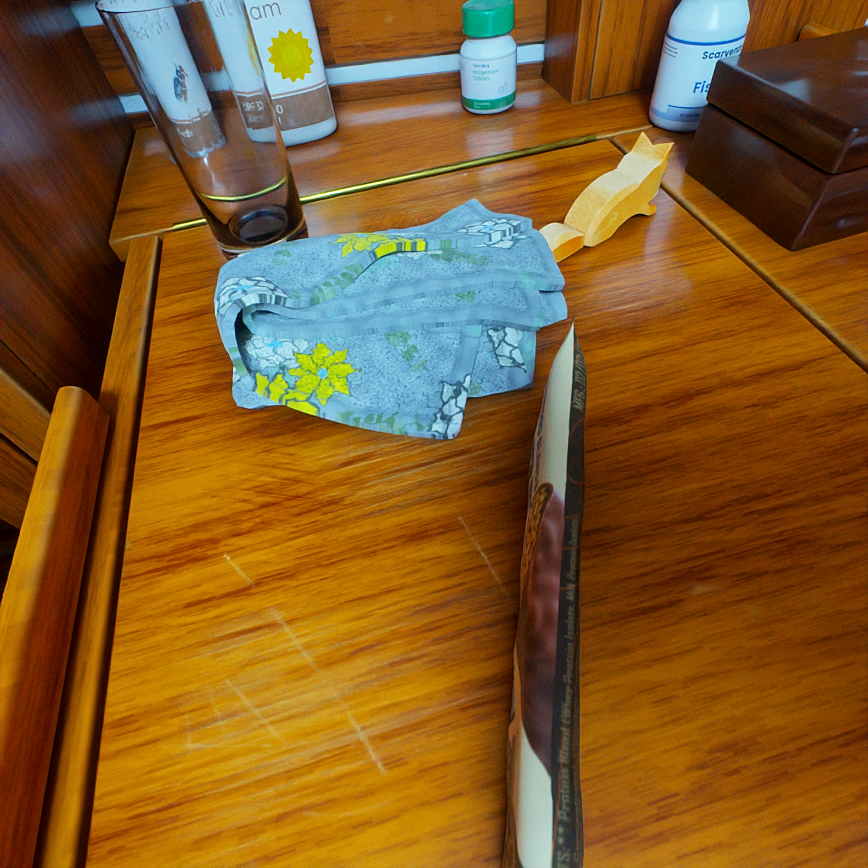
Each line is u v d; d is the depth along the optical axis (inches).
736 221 12.38
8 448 10.30
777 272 11.13
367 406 9.23
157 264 13.55
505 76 16.28
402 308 9.78
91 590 7.91
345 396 9.24
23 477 10.96
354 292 9.90
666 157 11.67
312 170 15.75
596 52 16.09
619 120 16.13
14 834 5.62
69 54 15.09
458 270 10.00
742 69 11.42
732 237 12.01
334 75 18.52
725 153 12.42
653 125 15.82
